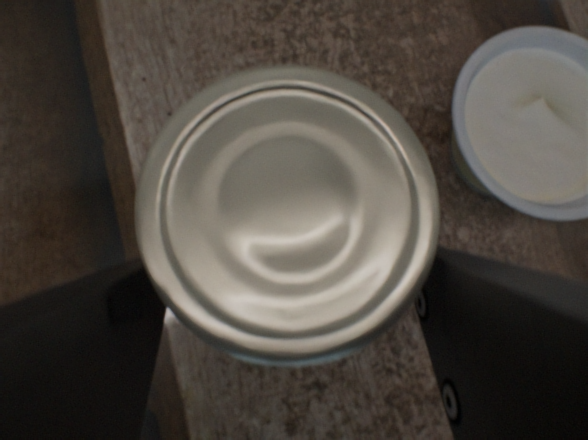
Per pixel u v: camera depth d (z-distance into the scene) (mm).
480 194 190
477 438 63
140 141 180
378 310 72
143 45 188
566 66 172
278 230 73
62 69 182
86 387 56
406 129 78
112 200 174
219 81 77
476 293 62
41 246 168
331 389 169
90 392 57
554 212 151
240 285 72
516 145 164
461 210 188
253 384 167
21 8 186
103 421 60
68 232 170
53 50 183
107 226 172
